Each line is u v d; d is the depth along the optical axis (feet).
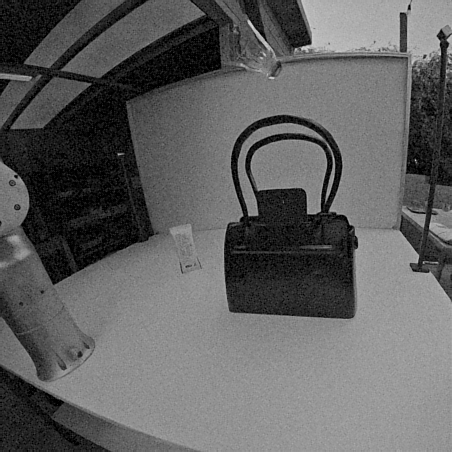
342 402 1.115
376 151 3.479
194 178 4.118
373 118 3.176
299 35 5.132
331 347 1.467
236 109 3.318
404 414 1.033
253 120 3.415
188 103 3.275
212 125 3.504
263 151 3.720
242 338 1.558
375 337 1.536
